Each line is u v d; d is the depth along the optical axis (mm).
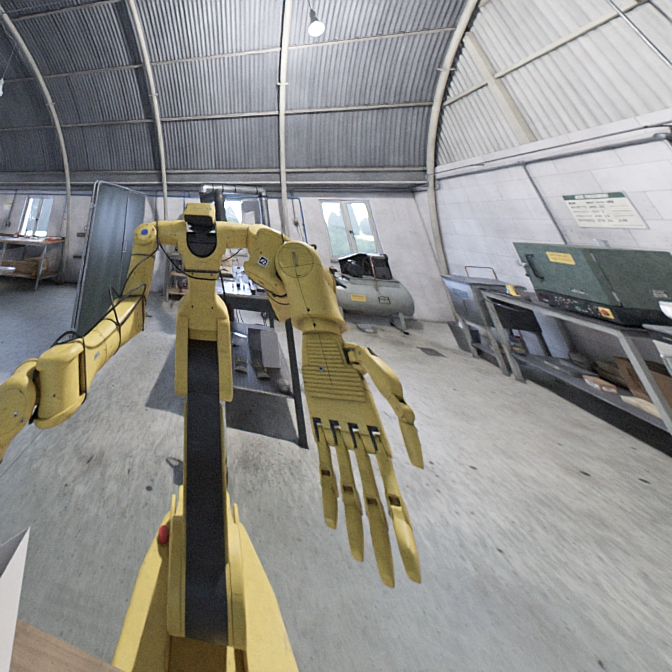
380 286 3575
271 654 628
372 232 4398
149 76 4423
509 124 2946
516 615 943
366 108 4094
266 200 4468
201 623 570
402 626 909
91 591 970
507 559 1101
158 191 5558
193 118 4690
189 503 668
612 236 2133
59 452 1528
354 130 4231
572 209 2370
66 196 5960
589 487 1419
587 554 1126
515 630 908
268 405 1966
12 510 1224
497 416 1927
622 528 1229
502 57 2975
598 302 1853
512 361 2423
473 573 1053
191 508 663
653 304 1747
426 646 868
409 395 2131
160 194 5520
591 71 2264
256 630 664
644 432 1818
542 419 1911
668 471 1528
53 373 435
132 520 1199
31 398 409
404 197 4446
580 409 2029
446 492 1369
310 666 822
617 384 1997
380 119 4097
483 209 3213
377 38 3591
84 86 4962
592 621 934
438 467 1508
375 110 4077
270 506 1276
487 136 3212
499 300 2658
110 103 5007
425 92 3848
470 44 3273
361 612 939
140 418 1802
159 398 2005
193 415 752
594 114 2260
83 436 1642
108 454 1525
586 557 1116
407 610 947
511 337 2637
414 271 4021
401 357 2730
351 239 4419
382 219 4394
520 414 1954
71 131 5436
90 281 2491
